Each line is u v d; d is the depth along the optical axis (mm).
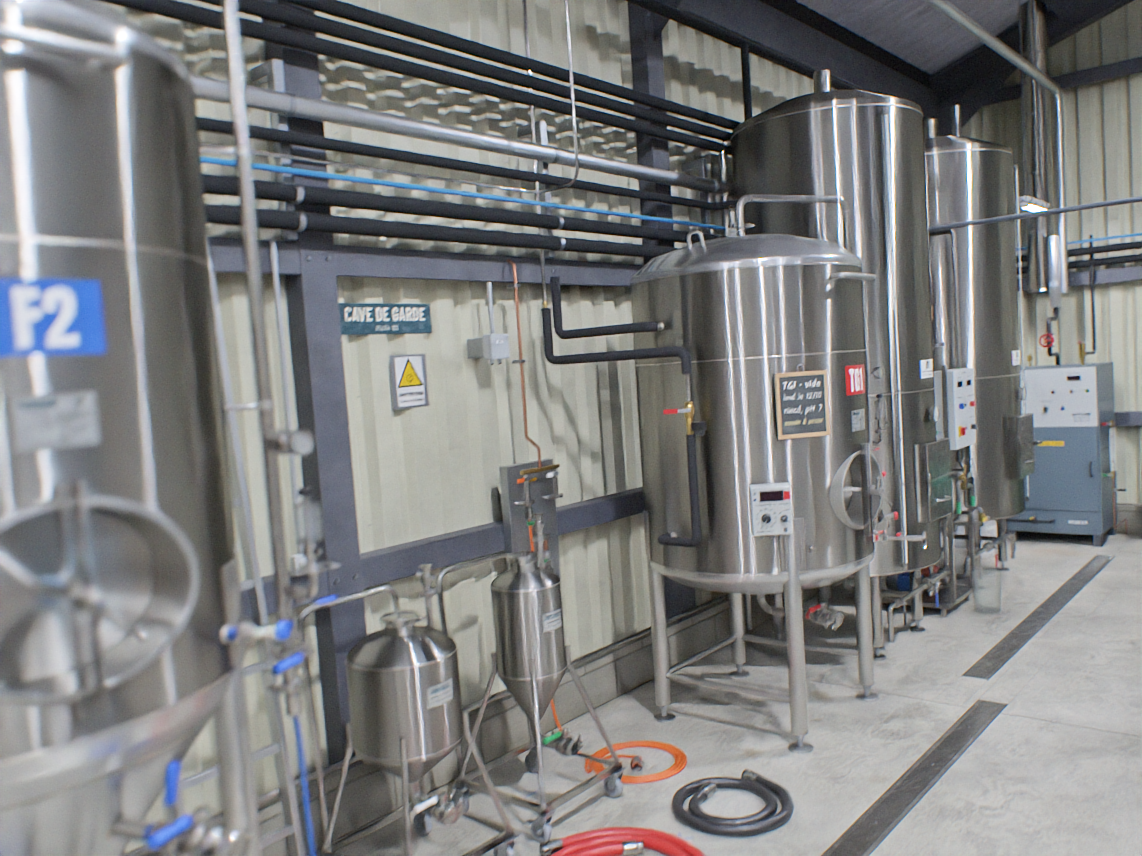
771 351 4049
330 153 3783
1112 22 7968
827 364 4116
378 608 4005
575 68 4959
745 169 5417
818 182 5098
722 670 5337
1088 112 8152
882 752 4107
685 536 4277
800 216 5156
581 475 5040
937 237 6478
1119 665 4967
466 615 4340
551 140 4809
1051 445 7892
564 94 4558
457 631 4325
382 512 3976
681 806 3651
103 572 1846
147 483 1805
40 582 1741
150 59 1862
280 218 3350
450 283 4275
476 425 4410
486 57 4170
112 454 1740
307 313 3562
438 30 3946
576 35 5026
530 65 4366
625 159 5288
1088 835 3303
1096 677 4818
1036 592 6504
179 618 1829
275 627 2011
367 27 3975
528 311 4676
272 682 3173
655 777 3992
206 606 1953
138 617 1908
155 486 1823
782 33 6478
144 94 1839
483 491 4433
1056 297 8004
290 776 3180
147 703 1789
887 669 5162
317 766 3282
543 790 3506
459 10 4325
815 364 4089
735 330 4061
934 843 3325
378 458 3960
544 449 4756
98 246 1724
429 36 3897
